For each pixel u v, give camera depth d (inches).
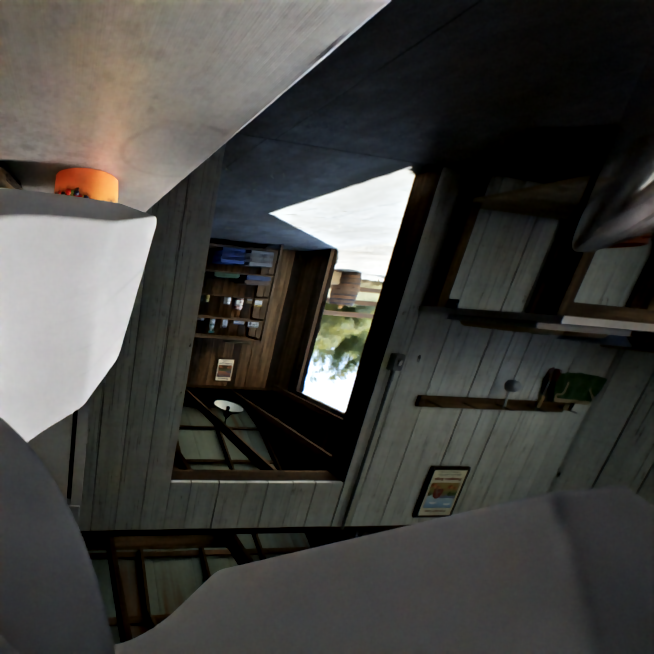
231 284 196.55
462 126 51.57
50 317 2.53
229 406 159.23
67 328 2.77
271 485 81.83
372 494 86.64
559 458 91.76
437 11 32.28
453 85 42.51
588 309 54.59
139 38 4.63
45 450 44.25
